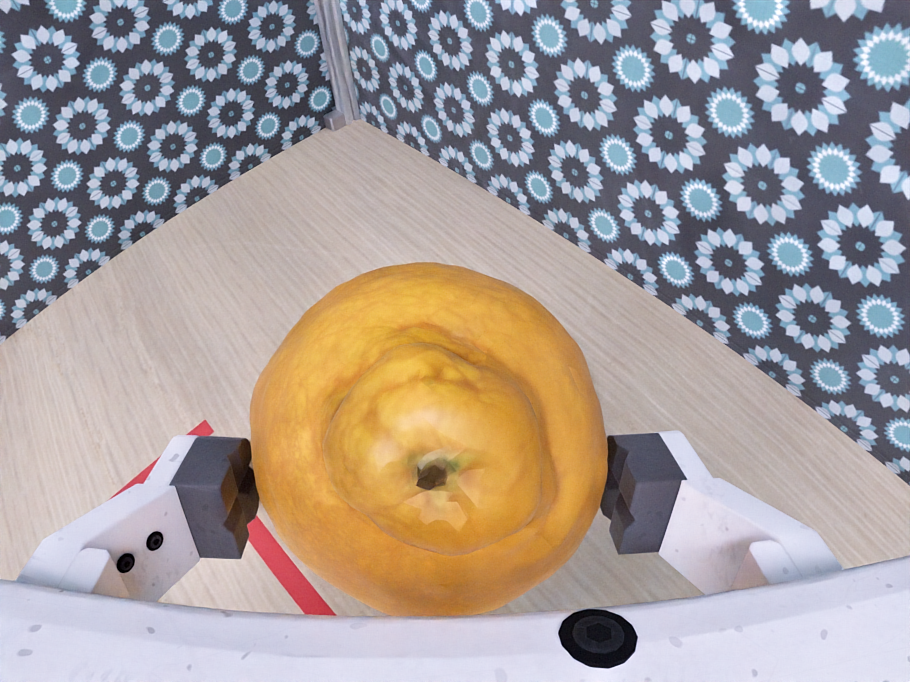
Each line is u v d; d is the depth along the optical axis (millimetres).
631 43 309
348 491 64
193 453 92
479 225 501
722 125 299
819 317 325
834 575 57
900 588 53
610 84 343
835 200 269
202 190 548
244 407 401
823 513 327
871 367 311
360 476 62
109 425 396
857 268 282
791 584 57
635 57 314
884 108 215
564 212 465
